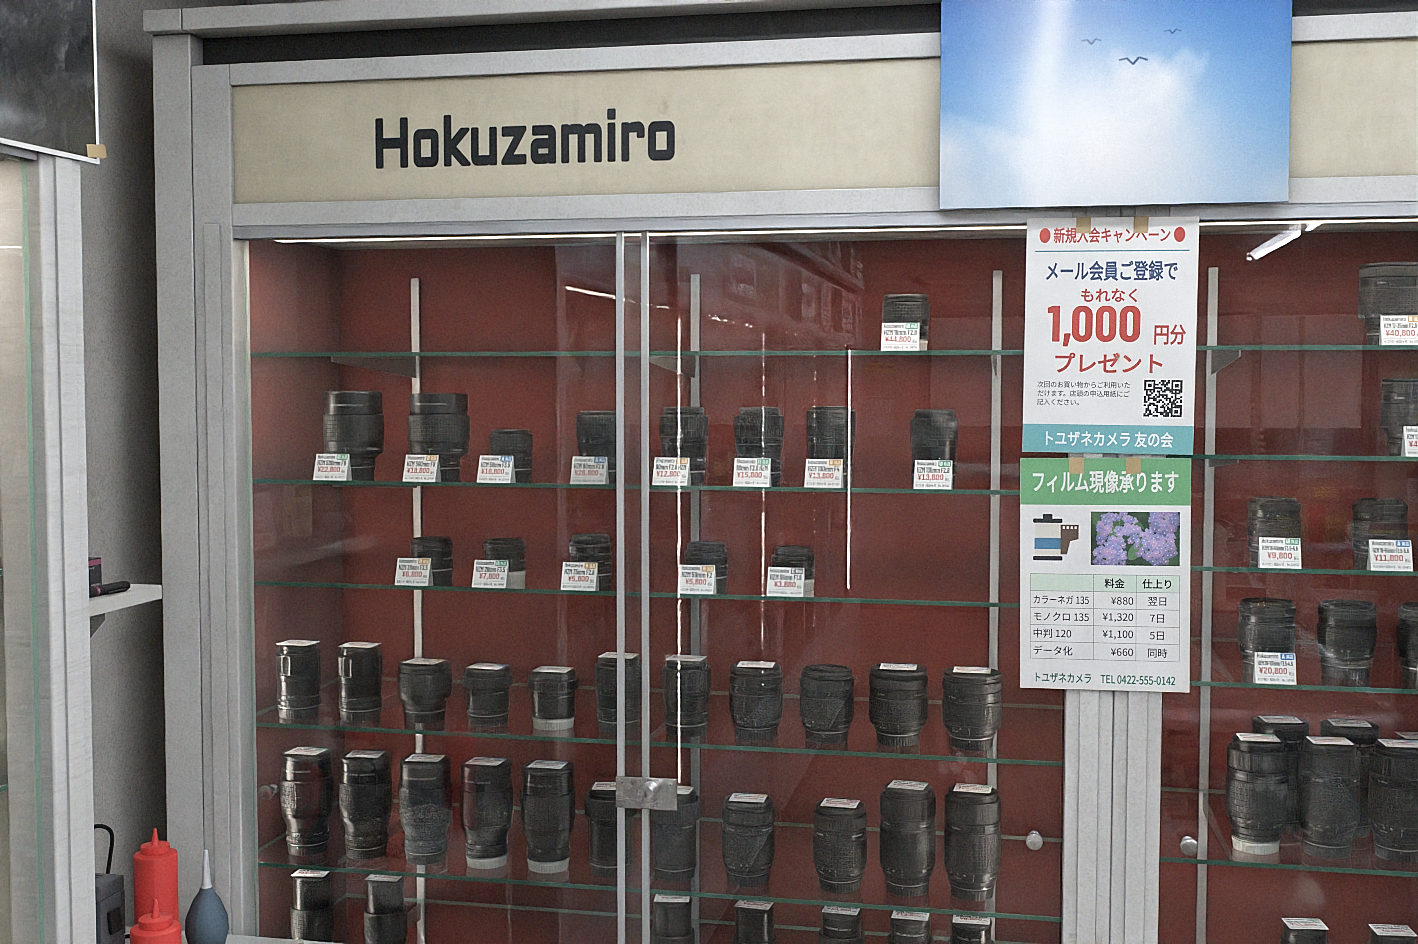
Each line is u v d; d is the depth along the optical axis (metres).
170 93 2.179
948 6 1.928
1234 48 1.863
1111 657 1.953
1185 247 1.909
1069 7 1.899
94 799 2.236
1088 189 1.906
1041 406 1.954
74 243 1.420
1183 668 1.936
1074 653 1.962
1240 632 2.044
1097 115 1.899
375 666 2.275
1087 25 1.896
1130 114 1.891
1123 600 1.946
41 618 1.395
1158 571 1.936
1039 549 1.964
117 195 2.275
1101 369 1.937
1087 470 1.947
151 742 2.381
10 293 1.384
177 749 2.231
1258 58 1.858
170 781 2.236
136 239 2.325
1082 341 1.940
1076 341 1.941
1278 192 1.862
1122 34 1.888
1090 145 1.903
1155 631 1.941
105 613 2.041
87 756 1.449
